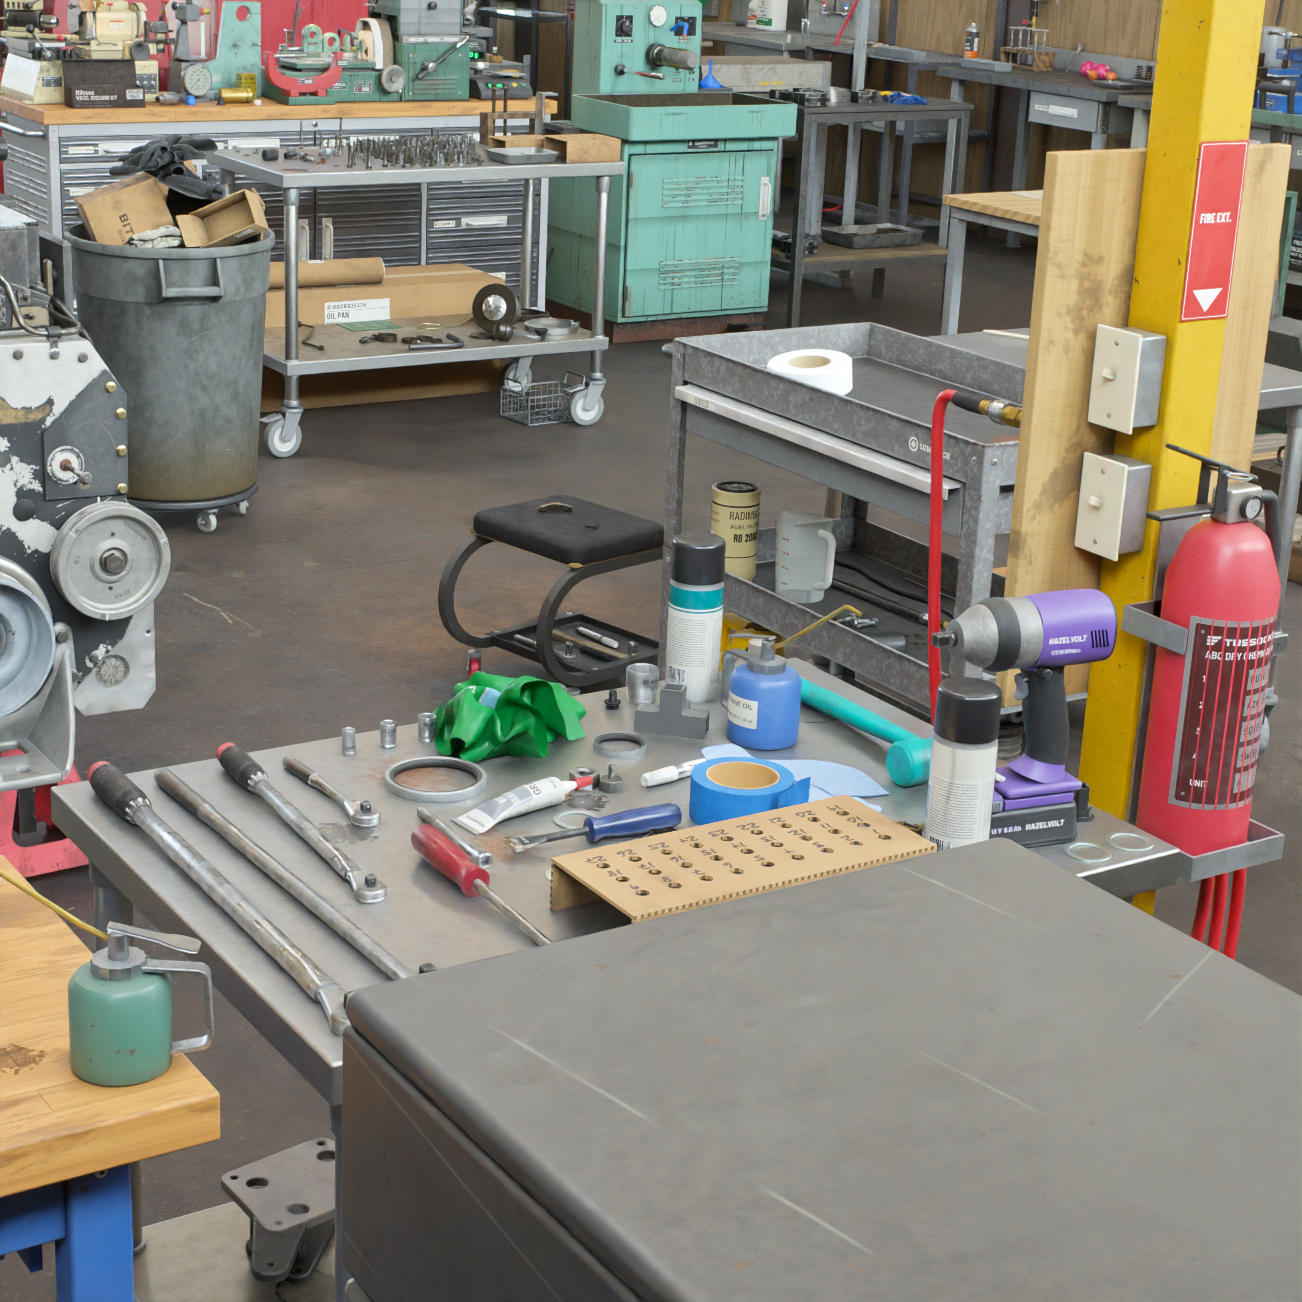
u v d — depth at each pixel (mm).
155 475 6413
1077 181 2632
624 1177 493
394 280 8162
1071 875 651
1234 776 2731
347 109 8310
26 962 2160
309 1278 2670
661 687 2947
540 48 15965
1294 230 10368
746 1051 547
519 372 8313
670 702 2775
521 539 5252
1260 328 2862
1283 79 10361
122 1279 2013
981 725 2375
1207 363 2713
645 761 2706
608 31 9270
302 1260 2689
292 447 7385
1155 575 2766
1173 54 2617
